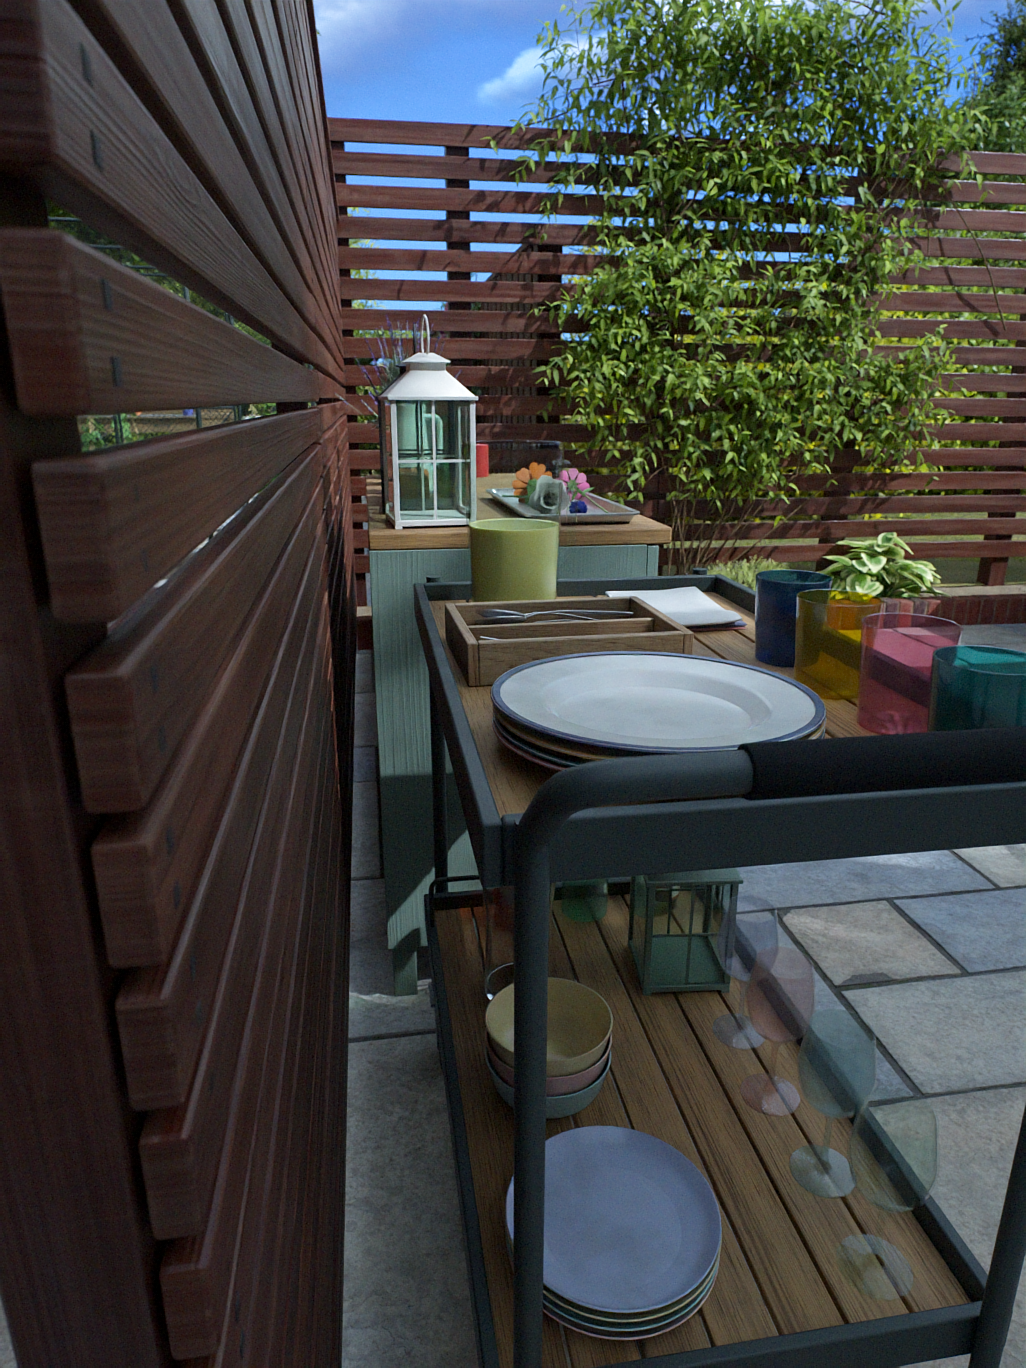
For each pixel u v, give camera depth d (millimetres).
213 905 369
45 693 255
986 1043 1574
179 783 320
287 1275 548
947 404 4560
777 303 4267
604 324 3957
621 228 4053
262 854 526
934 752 450
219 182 488
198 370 399
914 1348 769
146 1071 298
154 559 297
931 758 449
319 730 1096
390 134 3792
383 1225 1223
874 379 4392
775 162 3882
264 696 584
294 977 672
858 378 4226
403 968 1673
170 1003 293
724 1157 961
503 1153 965
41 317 227
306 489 1073
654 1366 729
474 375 4143
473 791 596
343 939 1470
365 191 3841
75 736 261
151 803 299
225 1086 376
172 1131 311
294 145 1145
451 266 3986
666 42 3981
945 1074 1501
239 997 422
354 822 2386
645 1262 805
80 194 251
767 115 3896
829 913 1971
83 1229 311
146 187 313
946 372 4354
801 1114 1019
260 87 725
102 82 262
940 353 4353
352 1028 1606
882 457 4589
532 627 976
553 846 562
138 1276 321
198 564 421
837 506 4626
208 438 411
